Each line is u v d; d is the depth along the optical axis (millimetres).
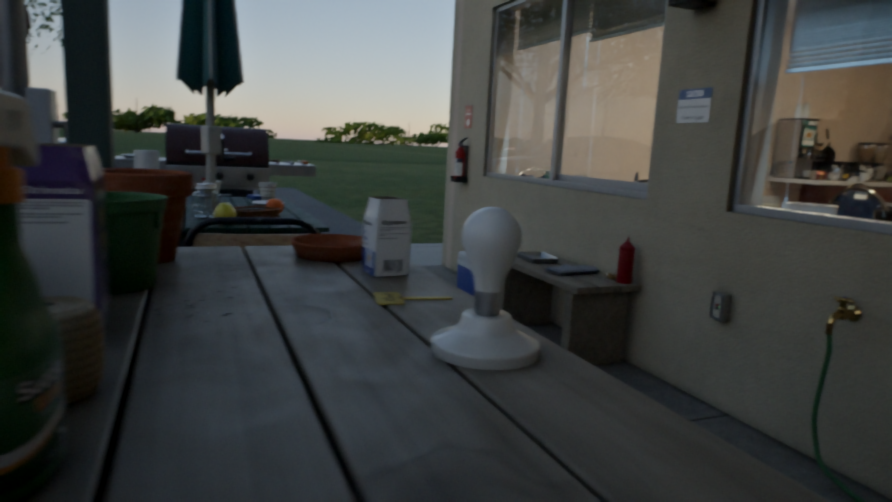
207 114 2676
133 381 519
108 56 1489
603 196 3432
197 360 573
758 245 2503
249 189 4326
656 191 3043
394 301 813
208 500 355
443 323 731
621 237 3294
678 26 2893
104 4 1447
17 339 335
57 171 551
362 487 377
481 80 4839
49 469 364
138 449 408
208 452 408
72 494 355
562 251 3818
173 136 4179
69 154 554
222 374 542
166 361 566
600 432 466
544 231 4009
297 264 1031
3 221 337
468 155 5085
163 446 413
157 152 3071
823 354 2255
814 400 2166
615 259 3343
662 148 3000
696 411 2669
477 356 585
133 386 508
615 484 394
